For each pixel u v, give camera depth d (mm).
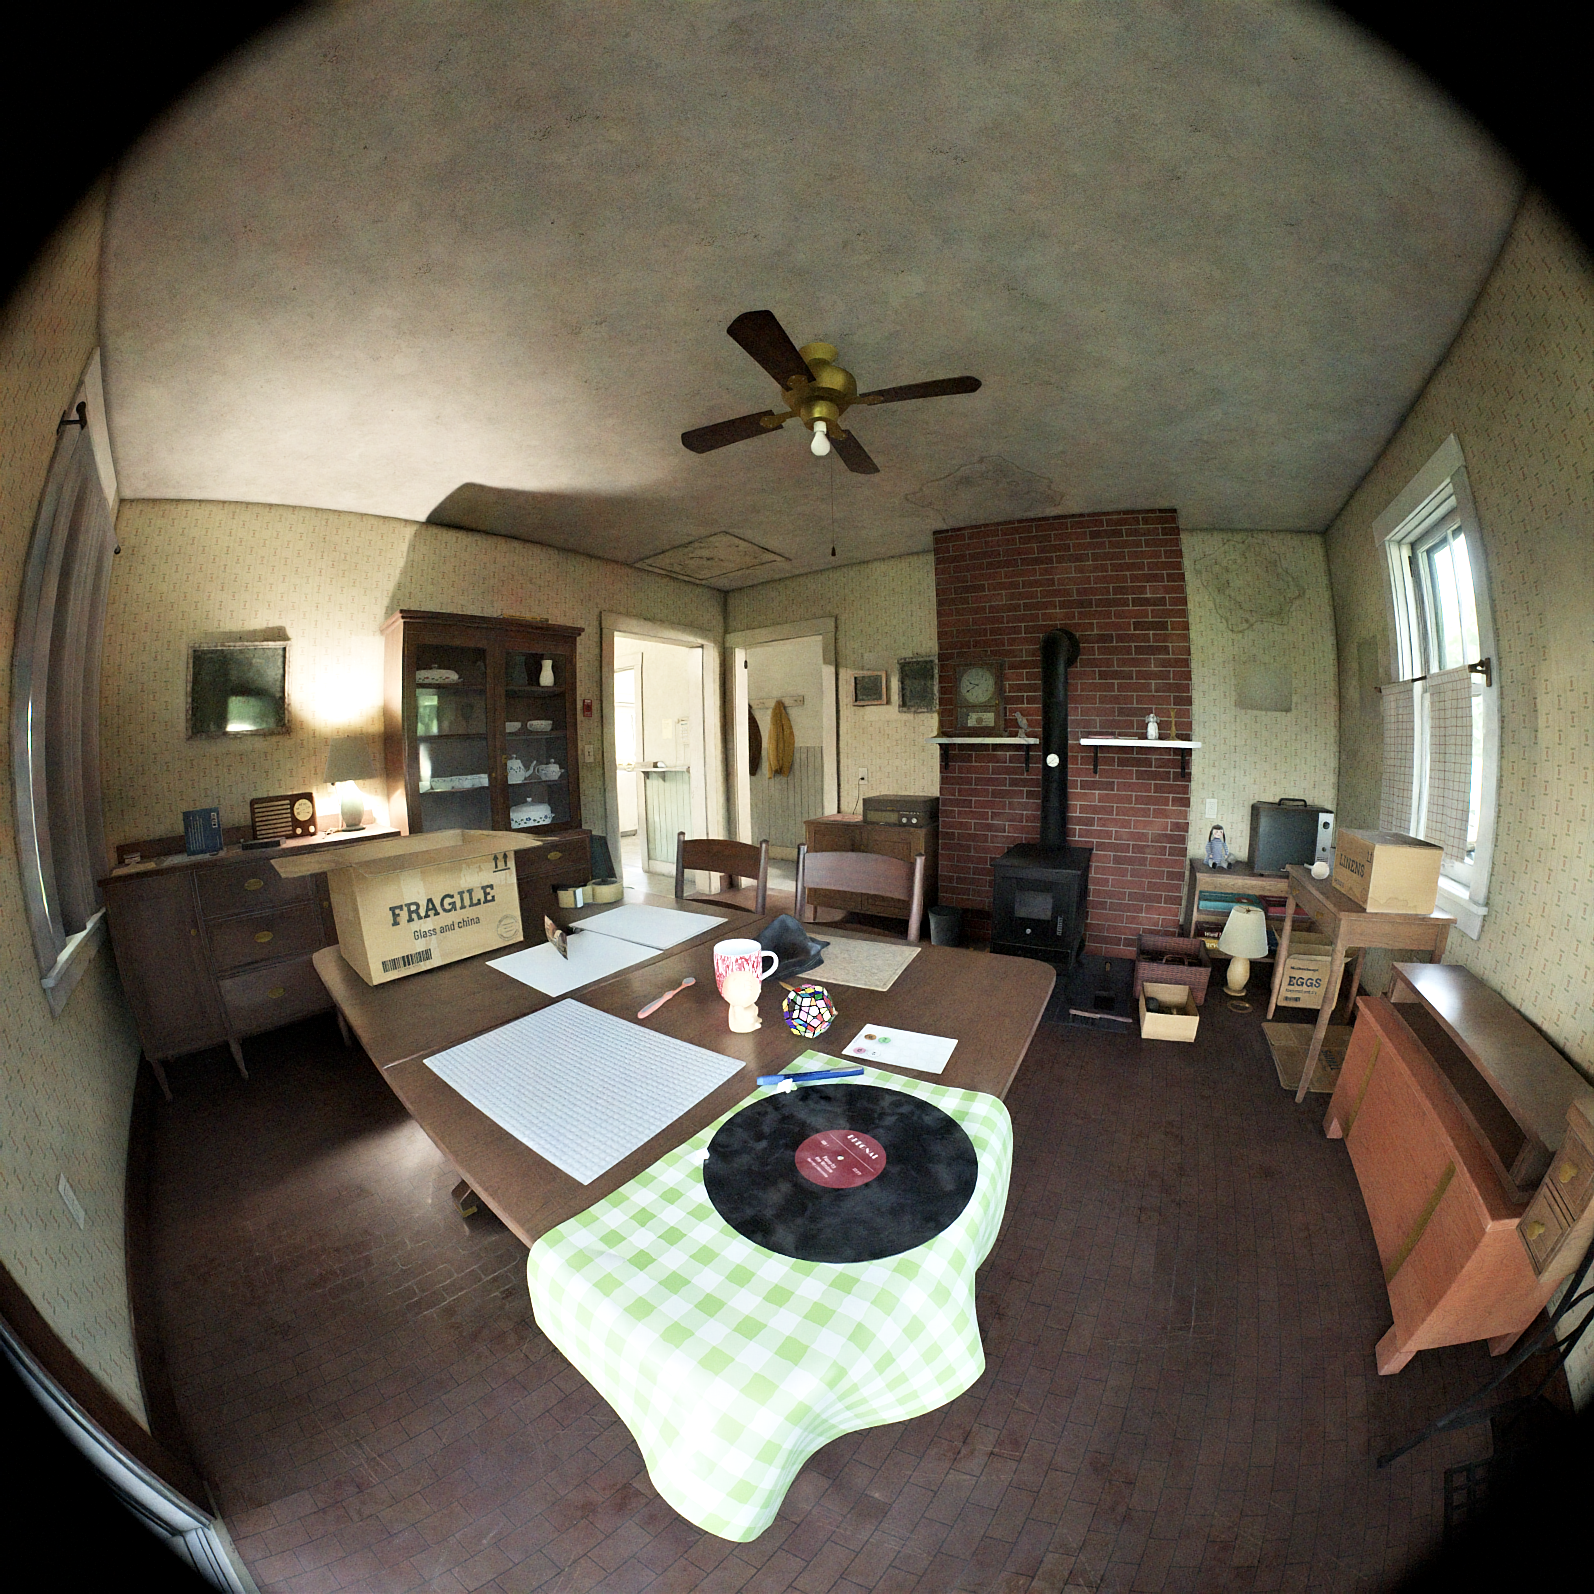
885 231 921
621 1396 294
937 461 2282
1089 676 2849
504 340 1186
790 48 359
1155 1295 848
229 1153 987
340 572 2015
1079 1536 338
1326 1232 815
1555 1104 309
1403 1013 967
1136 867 2831
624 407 1730
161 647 1271
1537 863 653
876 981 1031
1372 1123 890
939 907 3423
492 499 2303
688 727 4888
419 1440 446
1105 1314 838
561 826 2992
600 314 1177
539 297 1037
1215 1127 1388
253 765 1765
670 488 2515
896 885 1350
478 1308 834
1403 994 1018
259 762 1791
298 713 1945
